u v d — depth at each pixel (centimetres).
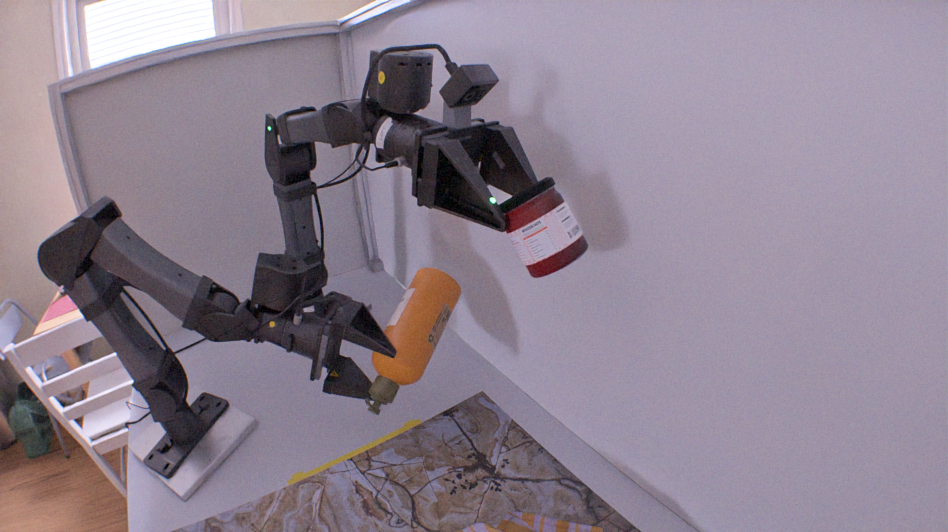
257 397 67.4
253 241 91.5
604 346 48.3
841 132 19.9
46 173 123.1
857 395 22.6
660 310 39.5
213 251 86.0
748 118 25.9
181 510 44.3
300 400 67.2
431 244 80.7
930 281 16.1
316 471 53.8
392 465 55.0
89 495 106.4
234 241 88.5
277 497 48.8
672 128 32.1
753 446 32.7
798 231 25.1
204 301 46.0
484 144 42.6
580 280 48.6
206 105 73.1
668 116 32.0
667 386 41.2
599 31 34.4
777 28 21.0
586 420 55.7
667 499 45.1
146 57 59.2
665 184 34.7
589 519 45.4
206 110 73.6
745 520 34.5
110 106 59.6
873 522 20.4
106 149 62.3
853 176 20.1
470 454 56.6
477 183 35.5
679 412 40.5
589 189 42.9
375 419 63.6
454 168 37.4
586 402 54.5
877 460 20.7
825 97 20.1
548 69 41.7
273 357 77.9
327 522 46.0
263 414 63.7
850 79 17.9
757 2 21.4
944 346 15.4
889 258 18.9
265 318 51.6
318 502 48.7
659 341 40.7
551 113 43.7
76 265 35.7
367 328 53.8
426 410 65.3
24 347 64.4
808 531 27.1
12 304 110.7
